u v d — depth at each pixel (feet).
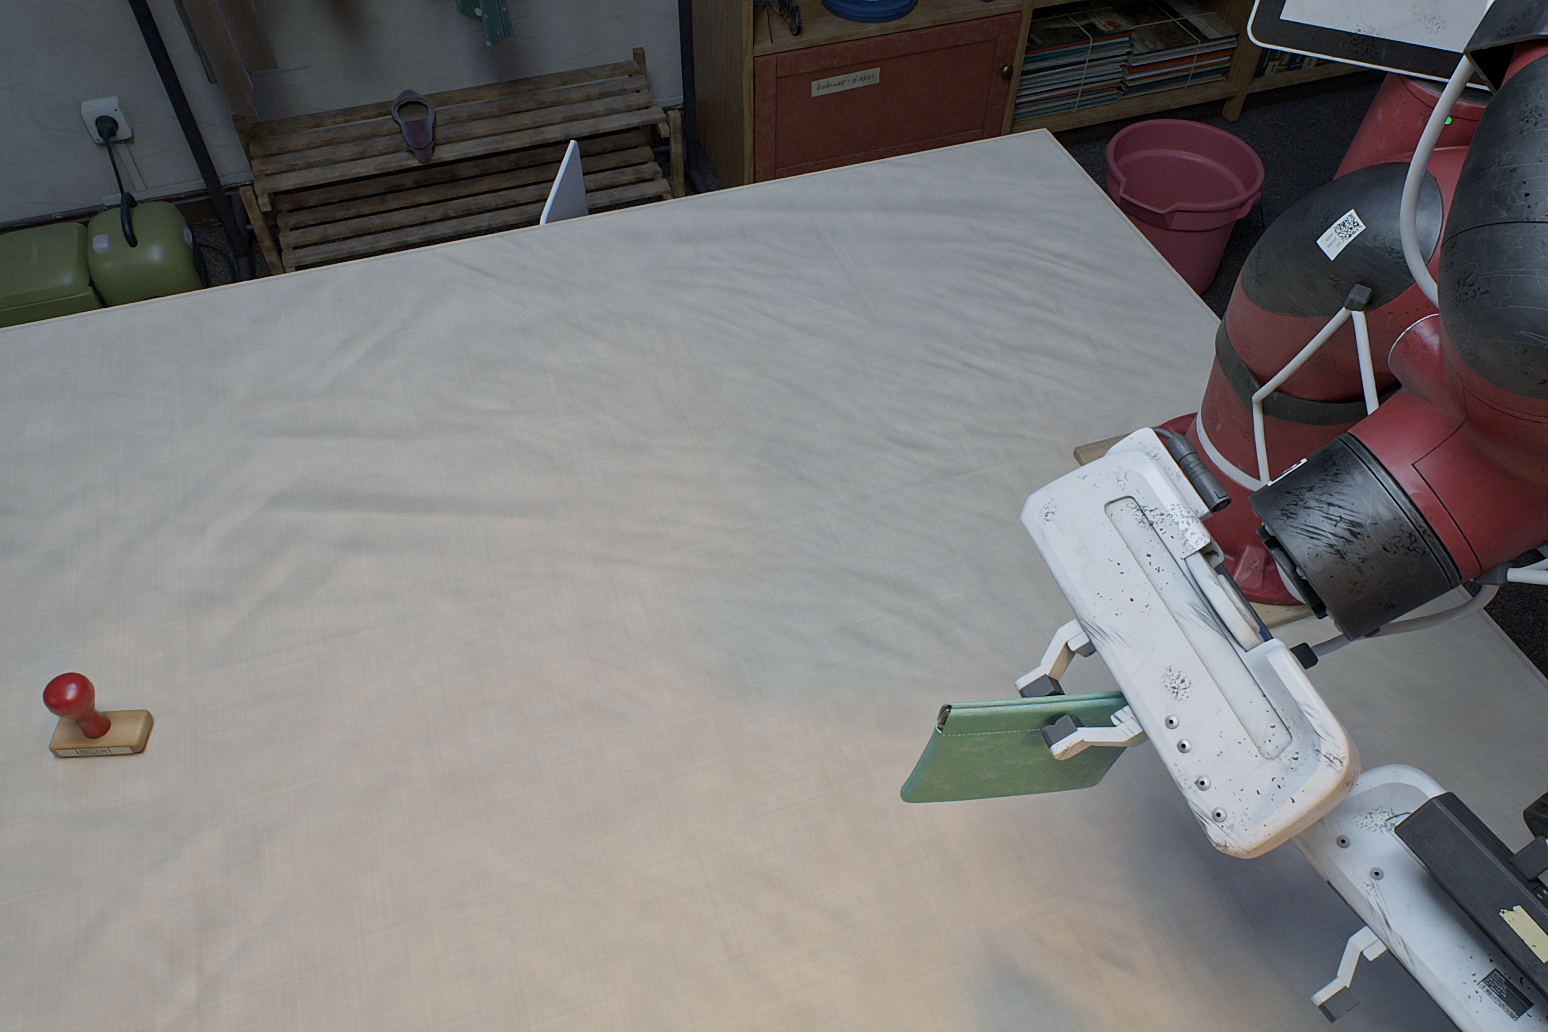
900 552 3.129
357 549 3.117
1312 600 1.702
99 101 7.393
